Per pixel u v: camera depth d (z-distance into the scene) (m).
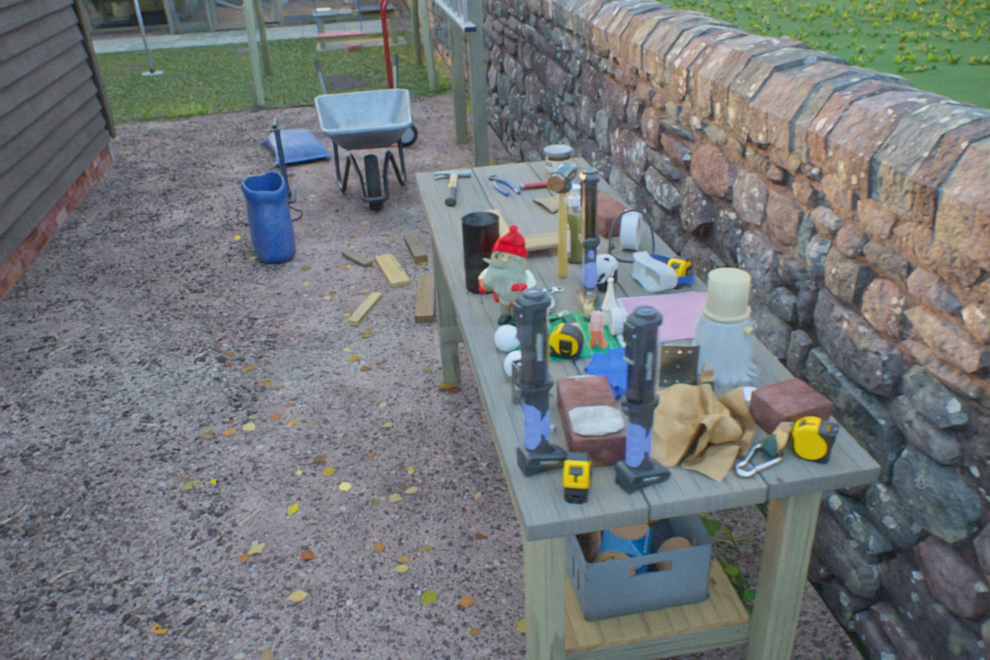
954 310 1.721
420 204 5.282
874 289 1.970
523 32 5.393
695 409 1.622
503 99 6.351
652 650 1.879
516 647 2.190
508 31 5.908
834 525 2.221
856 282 2.026
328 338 3.752
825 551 2.260
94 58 6.174
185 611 2.352
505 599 2.339
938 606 1.848
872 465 1.481
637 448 1.409
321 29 10.540
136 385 3.462
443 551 2.518
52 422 3.242
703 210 2.864
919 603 1.900
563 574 1.618
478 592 2.366
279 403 3.291
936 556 1.840
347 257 4.544
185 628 2.297
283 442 3.056
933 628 1.852
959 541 1.780
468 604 2.322
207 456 2.993
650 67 3.230
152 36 12.343
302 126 7.183
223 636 2.262
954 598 1.778
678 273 2.125
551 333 1.960
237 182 5.858
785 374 1.760
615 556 1.958
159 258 4.677
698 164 2.863
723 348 1.721
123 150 6.729
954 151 1.706
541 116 5.217
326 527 2.636
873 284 1.981
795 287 2.337
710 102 2.711
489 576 2.419
